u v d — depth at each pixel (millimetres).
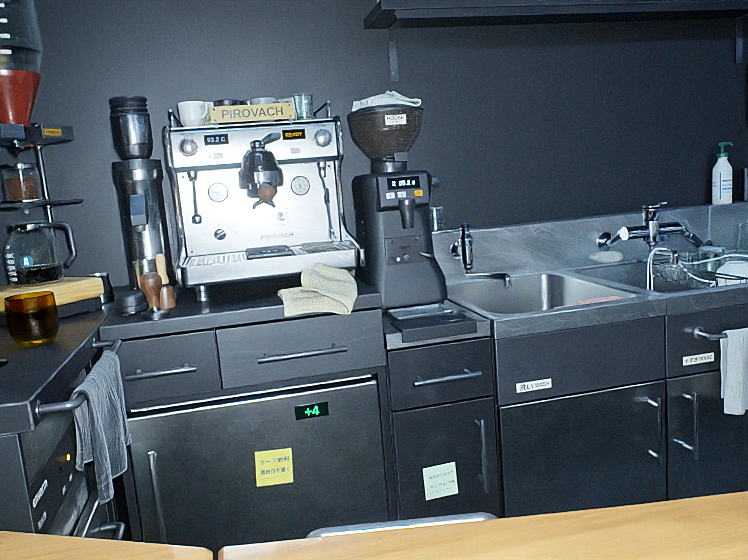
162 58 1725
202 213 1510
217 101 1458
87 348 1112
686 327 1513
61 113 1687
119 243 1763
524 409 1442
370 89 1863
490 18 1825
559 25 1967
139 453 1260
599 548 373
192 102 1442
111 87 1706
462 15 1685
